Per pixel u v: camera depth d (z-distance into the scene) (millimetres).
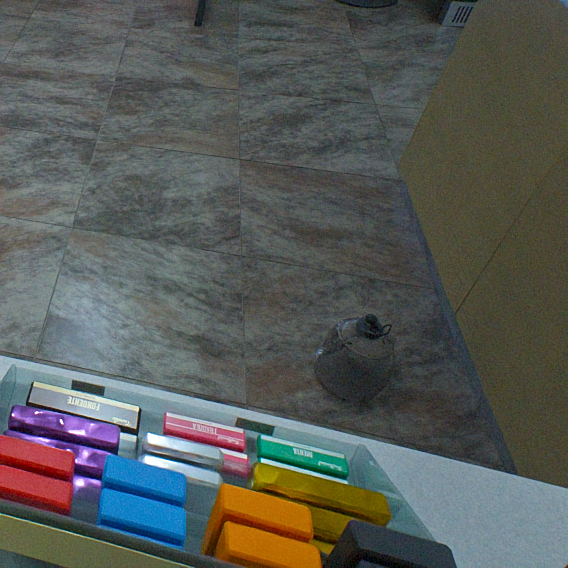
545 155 1642
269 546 376
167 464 503
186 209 2461
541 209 1621
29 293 2114
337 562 401
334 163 2702
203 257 2255
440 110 2249
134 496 395
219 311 2063
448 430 1765
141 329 2002
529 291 1616
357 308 2084
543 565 562
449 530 578
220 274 2192
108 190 2549
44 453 423
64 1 4056
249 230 2369
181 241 2319
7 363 698
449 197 2078
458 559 561
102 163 2694
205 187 2569
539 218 1623
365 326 1717
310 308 2080
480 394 1826
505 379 1661
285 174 2641
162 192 2542
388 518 485
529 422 1555
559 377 1478
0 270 2196
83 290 2127
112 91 3172
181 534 379
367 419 1780
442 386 1869
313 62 3408
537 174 1660
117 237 2332
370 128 2911
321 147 2794
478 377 1845
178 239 2327
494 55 1968
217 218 2421
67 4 4019
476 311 1827
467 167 2000
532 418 1547
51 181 2593
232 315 2051
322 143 2818
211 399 1814
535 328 1576
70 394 648
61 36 3660
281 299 2108
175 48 3544
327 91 3171
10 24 3782
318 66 3373
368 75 3294
